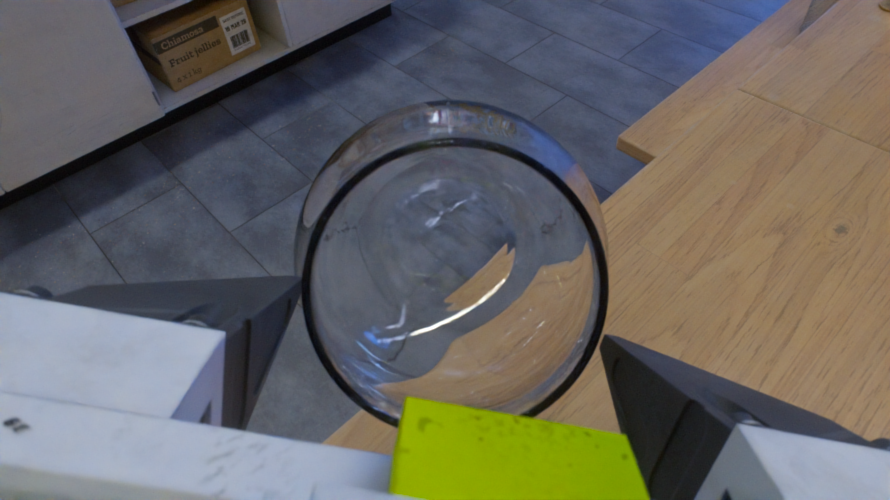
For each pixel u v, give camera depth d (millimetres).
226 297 119
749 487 90
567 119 1941
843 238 392
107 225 1720
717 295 367
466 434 66
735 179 434
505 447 65
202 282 128
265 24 2158
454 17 2417
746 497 90
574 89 2049
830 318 353
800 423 109
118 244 1668
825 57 530
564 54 2197
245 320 106
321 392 1334
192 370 82
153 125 1979
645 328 354
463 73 2147
